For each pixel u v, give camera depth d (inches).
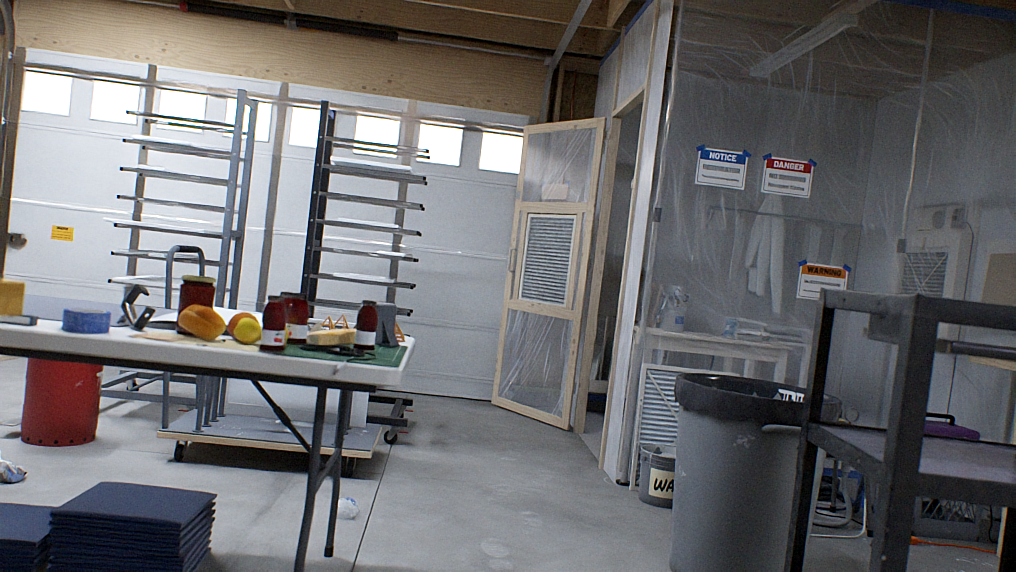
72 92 210.59
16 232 210.78
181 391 187.80
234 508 112.03
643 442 147.61
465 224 220.71
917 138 152.60
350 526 110.33
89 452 130.48
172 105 212.82
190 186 214.06
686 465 104.60
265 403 147.29
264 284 216.59
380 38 218.51
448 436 173.66
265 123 215.05
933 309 64.55
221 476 126.02
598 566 106.29
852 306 77.56
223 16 214.78
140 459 129.96
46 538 86.51
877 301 72.08
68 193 211.48
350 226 163.63
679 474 106.48
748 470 98.31
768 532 98.59
